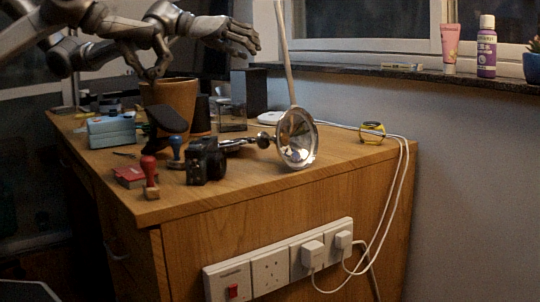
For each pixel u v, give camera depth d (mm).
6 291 1154
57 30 692
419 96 980
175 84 937
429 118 967
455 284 968
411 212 1060
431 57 1047
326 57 1378
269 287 749
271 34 1555
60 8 608
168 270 648
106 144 999
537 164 752
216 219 685
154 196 650
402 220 1019
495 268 866
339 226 834
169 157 904
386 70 1014
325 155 887
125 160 888
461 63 975
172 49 1717
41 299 1137
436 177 978
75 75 1963
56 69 1063
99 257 1793
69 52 1049
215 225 686
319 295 883
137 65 739
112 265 974
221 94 1443
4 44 600
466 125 885
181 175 777
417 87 980
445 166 951
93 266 1781
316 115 1307
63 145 1434
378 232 965
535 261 776
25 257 1884
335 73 1205
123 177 715
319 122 1246
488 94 824
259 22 1513
